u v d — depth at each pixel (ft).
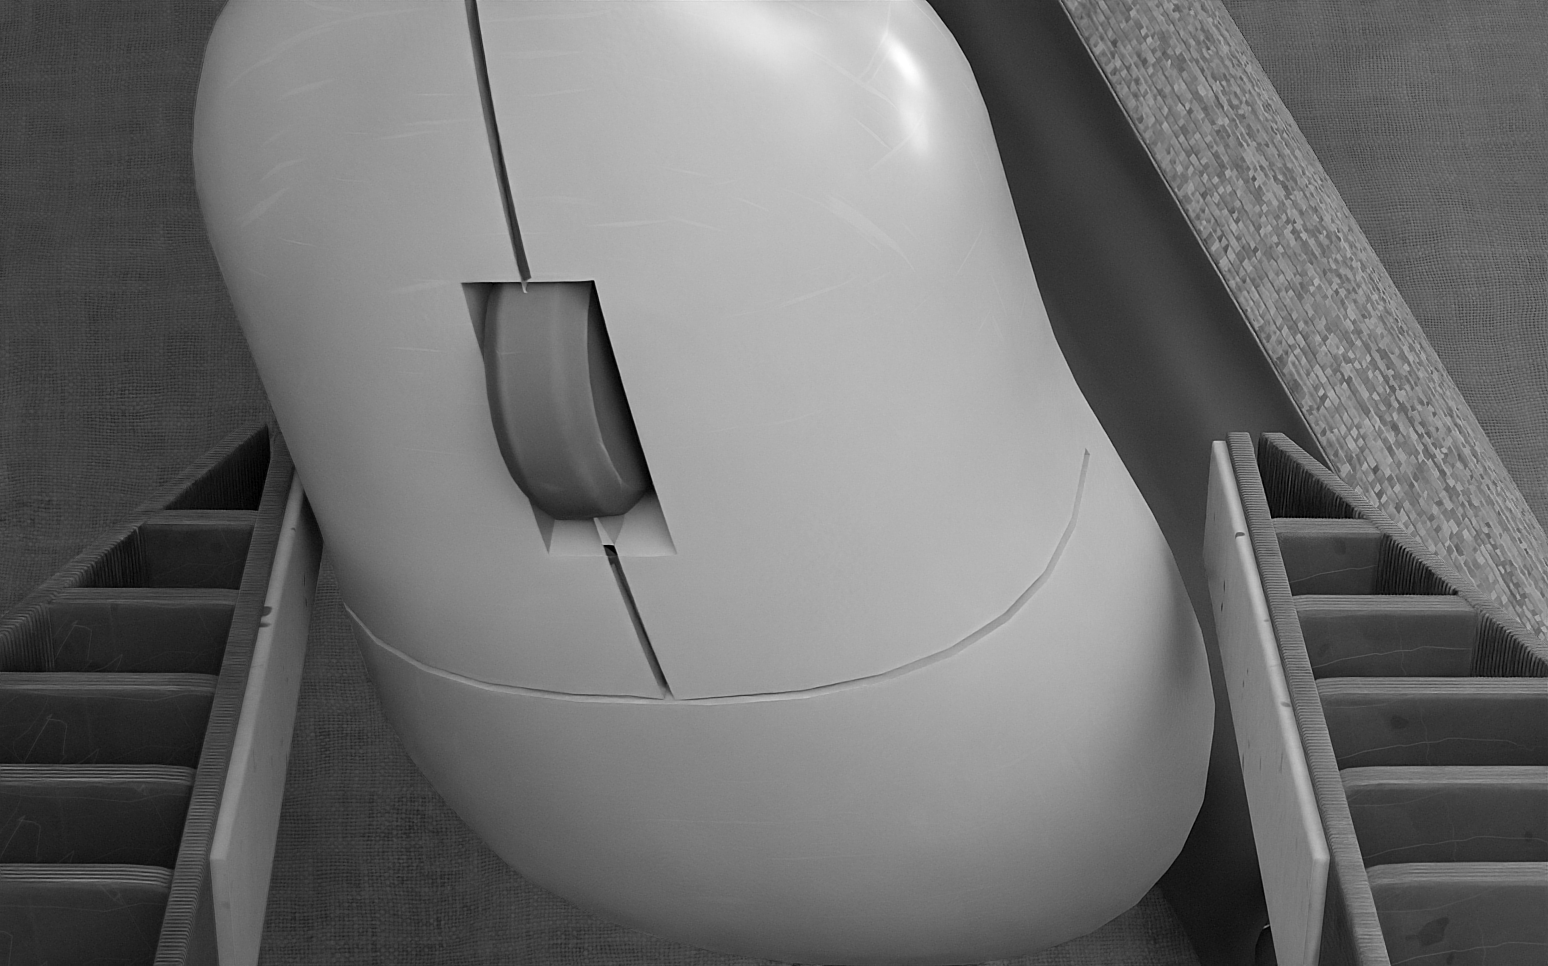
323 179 0.775
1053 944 0.966
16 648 0.798
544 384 0.771
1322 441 1.666
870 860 0.891
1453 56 2.114
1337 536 0.890
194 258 1.891
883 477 0.803
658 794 0.874
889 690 0.841
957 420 0.807
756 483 0.798
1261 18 2.104
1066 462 0.854
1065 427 0.854
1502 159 2.078
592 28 0.750
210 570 0.851
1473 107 2.095
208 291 1.881
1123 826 0.911
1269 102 1.812
